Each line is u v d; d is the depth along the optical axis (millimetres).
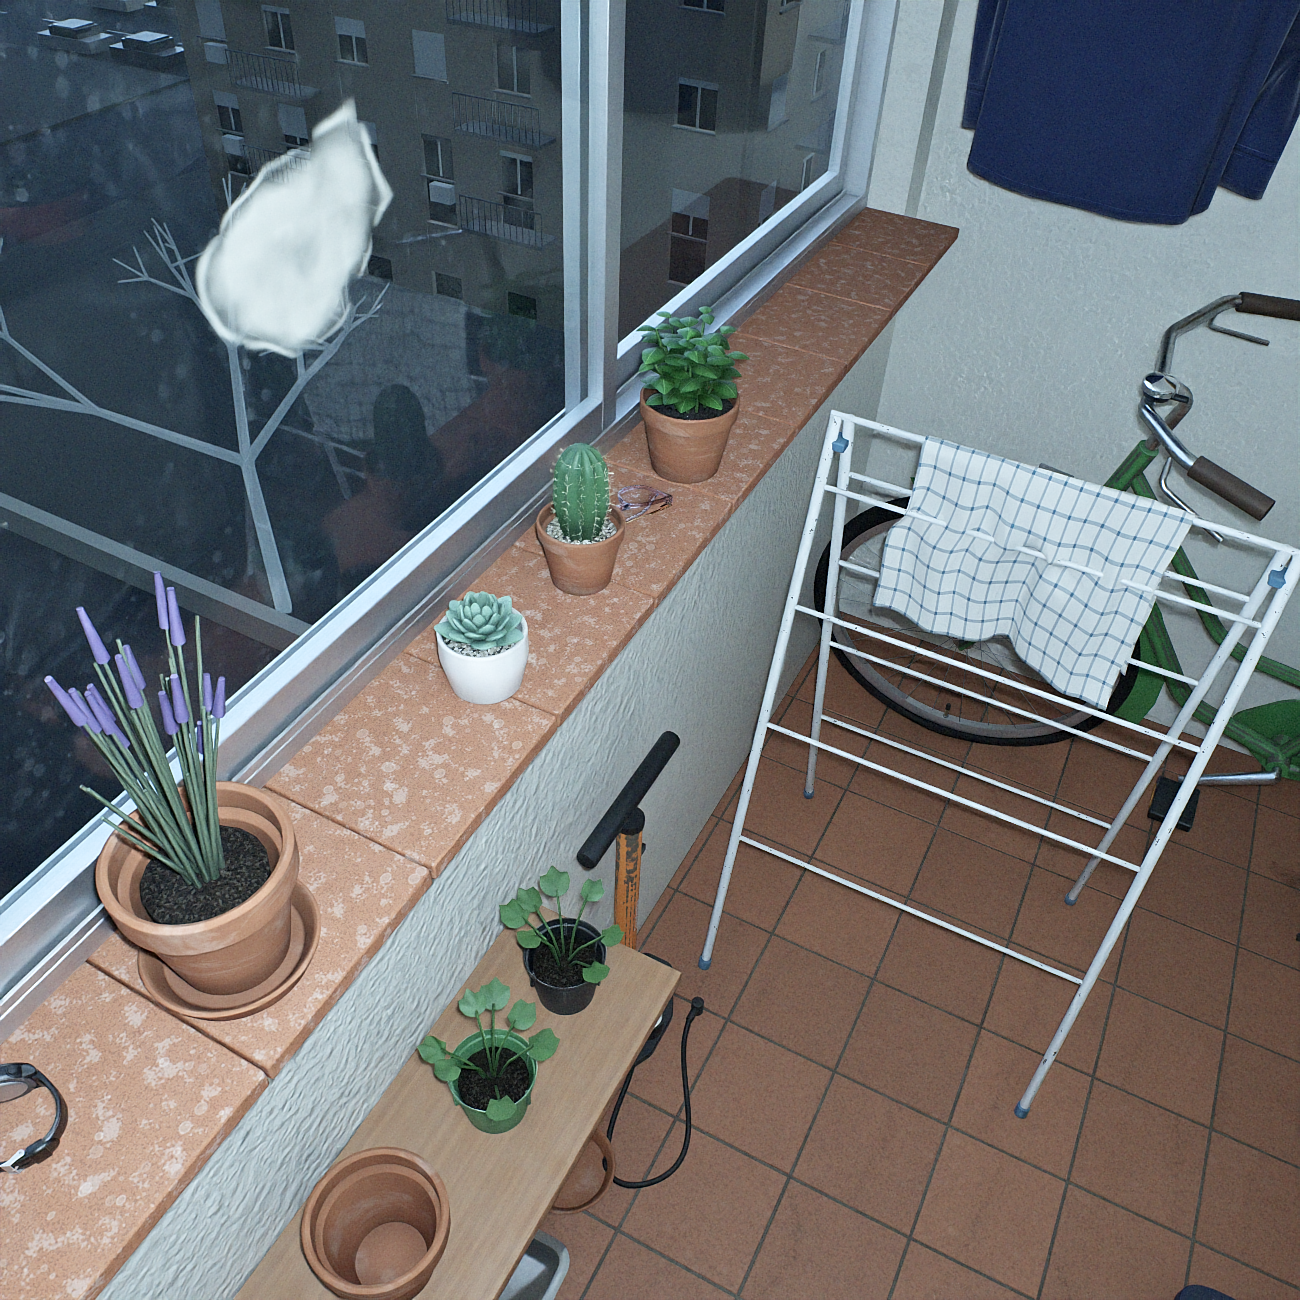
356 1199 1061
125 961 809
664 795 1856
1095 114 1595
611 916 1820
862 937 2033
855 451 2277
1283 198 1749
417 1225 1093
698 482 1300
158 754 637
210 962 732
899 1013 1921
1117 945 2038
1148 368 2018
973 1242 1639
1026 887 2131
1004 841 2211
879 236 1882
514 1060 1179
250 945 740
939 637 2625
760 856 2162
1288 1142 1765
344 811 922
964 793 2301
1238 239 1817
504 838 1280
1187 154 1557
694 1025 1891
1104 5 1503
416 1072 1231
